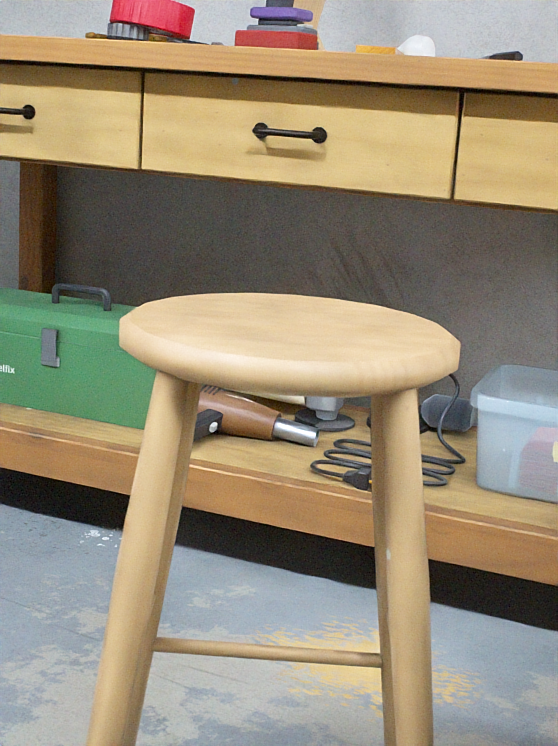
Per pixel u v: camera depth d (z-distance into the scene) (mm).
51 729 1448
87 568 1937
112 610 984
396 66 1568
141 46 1707
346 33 2270
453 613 1860
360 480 1834
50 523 2123
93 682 1569
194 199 2473
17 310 2156
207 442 2033
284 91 1688
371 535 1804
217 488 1893
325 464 1955
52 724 1460
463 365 2321
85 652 1651
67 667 1605
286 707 1539
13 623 1723
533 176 1577
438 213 2275
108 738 994
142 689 1323
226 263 2475
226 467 1906
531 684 1646
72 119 1833
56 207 2609
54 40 1761
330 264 2385
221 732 1468
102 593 1846
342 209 2350
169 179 2485
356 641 1741
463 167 1611
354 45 2269
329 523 1828
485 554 1738
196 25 2387
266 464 1934
